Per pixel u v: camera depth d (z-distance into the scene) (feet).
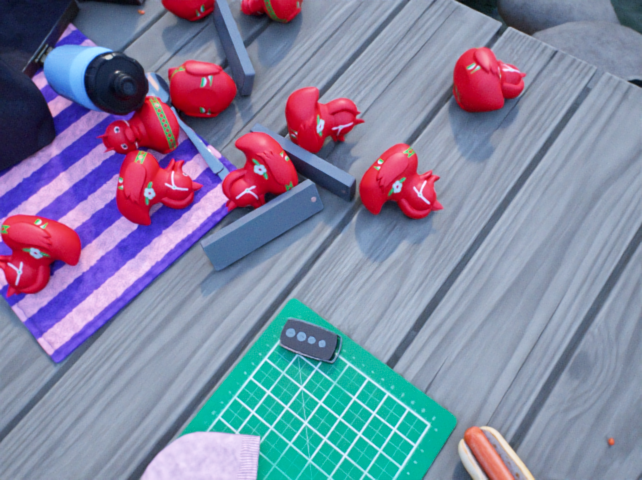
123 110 1.954
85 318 1.962
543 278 1.944
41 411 1.854
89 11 2.627
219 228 2.103
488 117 2.242
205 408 1.811
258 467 1.726
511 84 2.164
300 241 2.060
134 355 1.914
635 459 1.692
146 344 1.928
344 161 2.196
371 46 2.437
